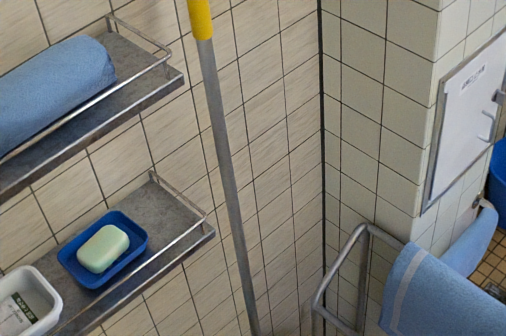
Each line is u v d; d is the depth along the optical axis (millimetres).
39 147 717
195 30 867
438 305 1317
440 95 1115
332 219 1584
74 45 739
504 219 2217
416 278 1340
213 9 995
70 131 731
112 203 1052
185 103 1058
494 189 2169
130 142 1013
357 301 1665
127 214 1036
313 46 1227
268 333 1730
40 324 856
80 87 732
